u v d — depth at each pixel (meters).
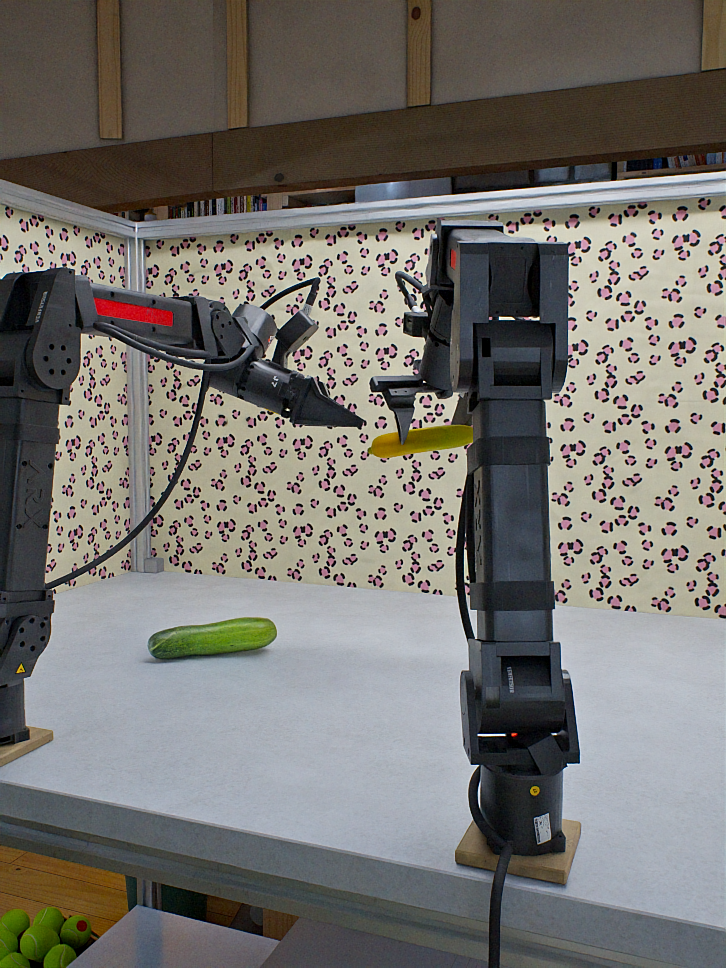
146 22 2.423
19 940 1.991
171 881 0.735
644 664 1.134
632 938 0.587
